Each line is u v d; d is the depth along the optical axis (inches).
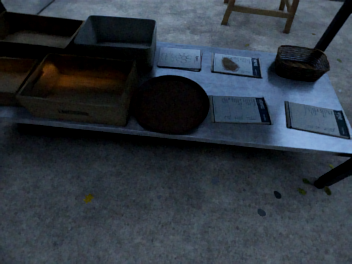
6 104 30.94
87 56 31.96
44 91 31.72
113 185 35.78
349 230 33.62
